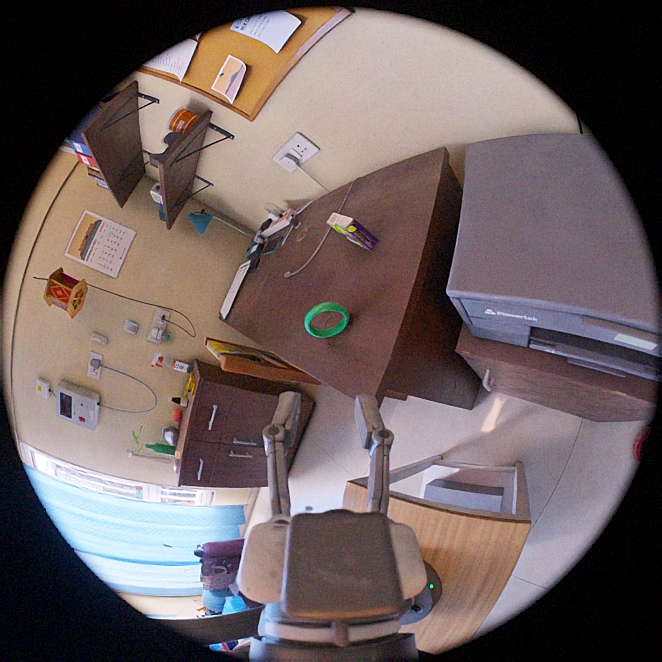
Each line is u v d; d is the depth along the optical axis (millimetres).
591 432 363
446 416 842
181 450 920
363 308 355
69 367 657
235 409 1061
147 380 1008
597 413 254
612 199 67
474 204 217
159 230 903
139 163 579
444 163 320
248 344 1394
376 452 95
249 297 843
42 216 336
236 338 1336
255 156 581
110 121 203
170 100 286
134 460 955
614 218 71
